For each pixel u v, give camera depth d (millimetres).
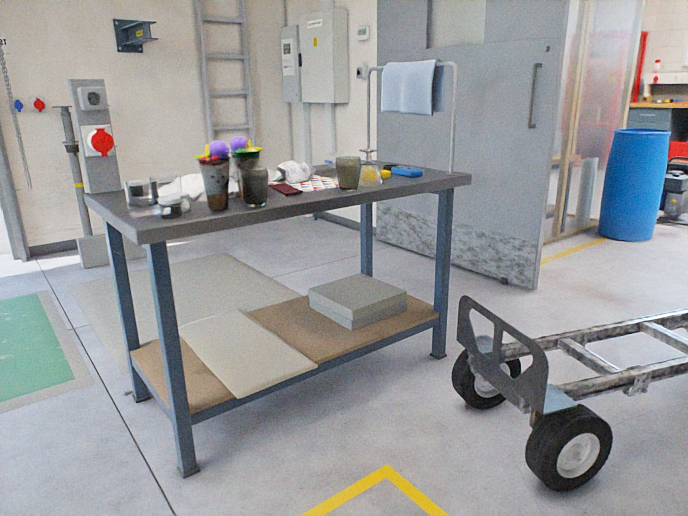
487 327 2446
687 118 6465
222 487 1480
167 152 4015
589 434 1390
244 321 2024
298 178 1748
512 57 2645
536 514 1370
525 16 2540
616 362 2118
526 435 1682
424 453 1607
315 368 1751
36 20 3290
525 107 2645
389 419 1775
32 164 3475
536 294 2826
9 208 3369
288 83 4259
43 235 3623
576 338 1773
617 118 6804
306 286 2991
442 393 1922
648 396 1883
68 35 3418
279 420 1778
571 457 1407
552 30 2445
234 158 1494
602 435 1401
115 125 3735
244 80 4258
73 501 1436
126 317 1787
